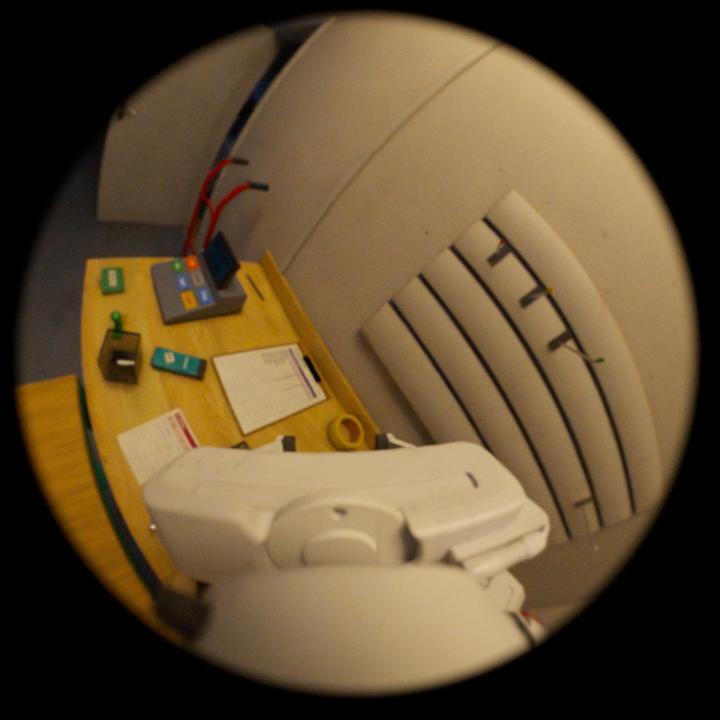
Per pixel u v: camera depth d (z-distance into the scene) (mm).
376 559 71
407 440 610
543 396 373
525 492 410
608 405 284
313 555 66
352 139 509
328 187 596
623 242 222
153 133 779
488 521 67
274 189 736
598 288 281
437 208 442
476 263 410
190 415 385
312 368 692
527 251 343
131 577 128
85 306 286
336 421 594
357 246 585
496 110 282
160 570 179
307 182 638
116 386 293
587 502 305
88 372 254
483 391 451
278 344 671
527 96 223
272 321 707
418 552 66
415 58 312
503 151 316
